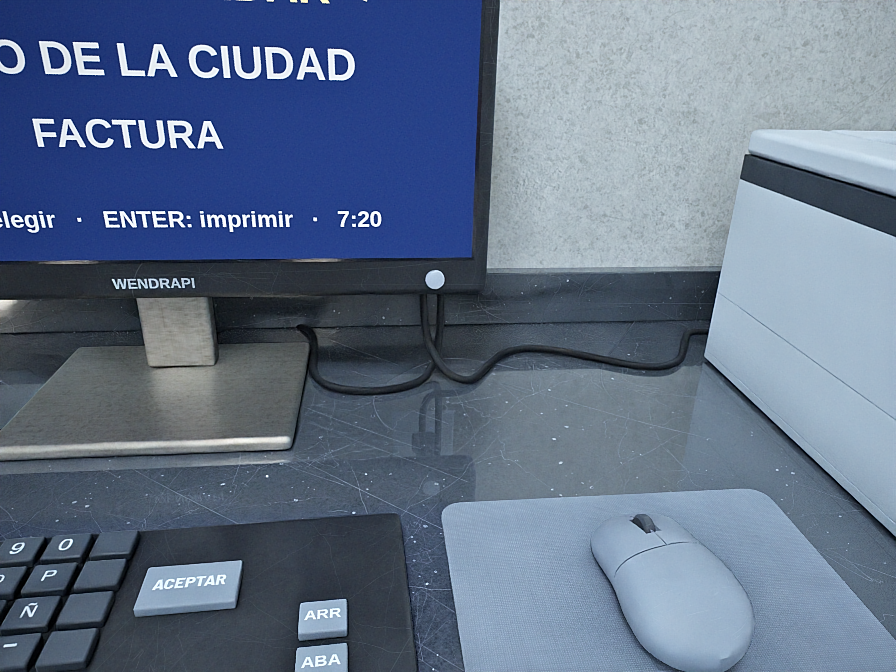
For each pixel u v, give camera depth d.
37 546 0.374
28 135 0.477
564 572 0.391
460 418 0.556
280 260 0.535
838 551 0.419
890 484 0.432
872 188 0.444
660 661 0.336
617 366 0.654
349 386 0.587
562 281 0.732
